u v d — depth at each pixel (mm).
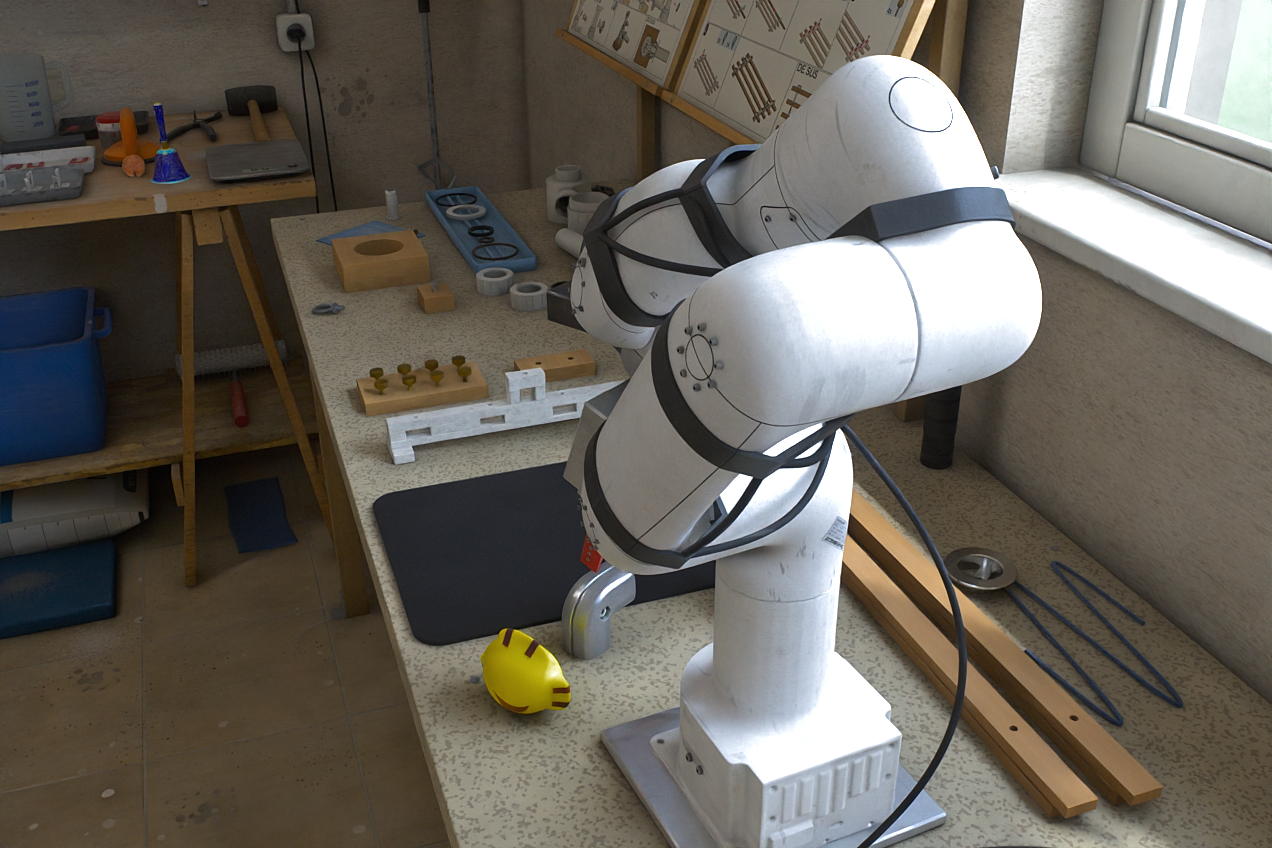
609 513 663
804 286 524
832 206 600
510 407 1324
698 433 558
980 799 864
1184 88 1139
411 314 1656
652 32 1649
